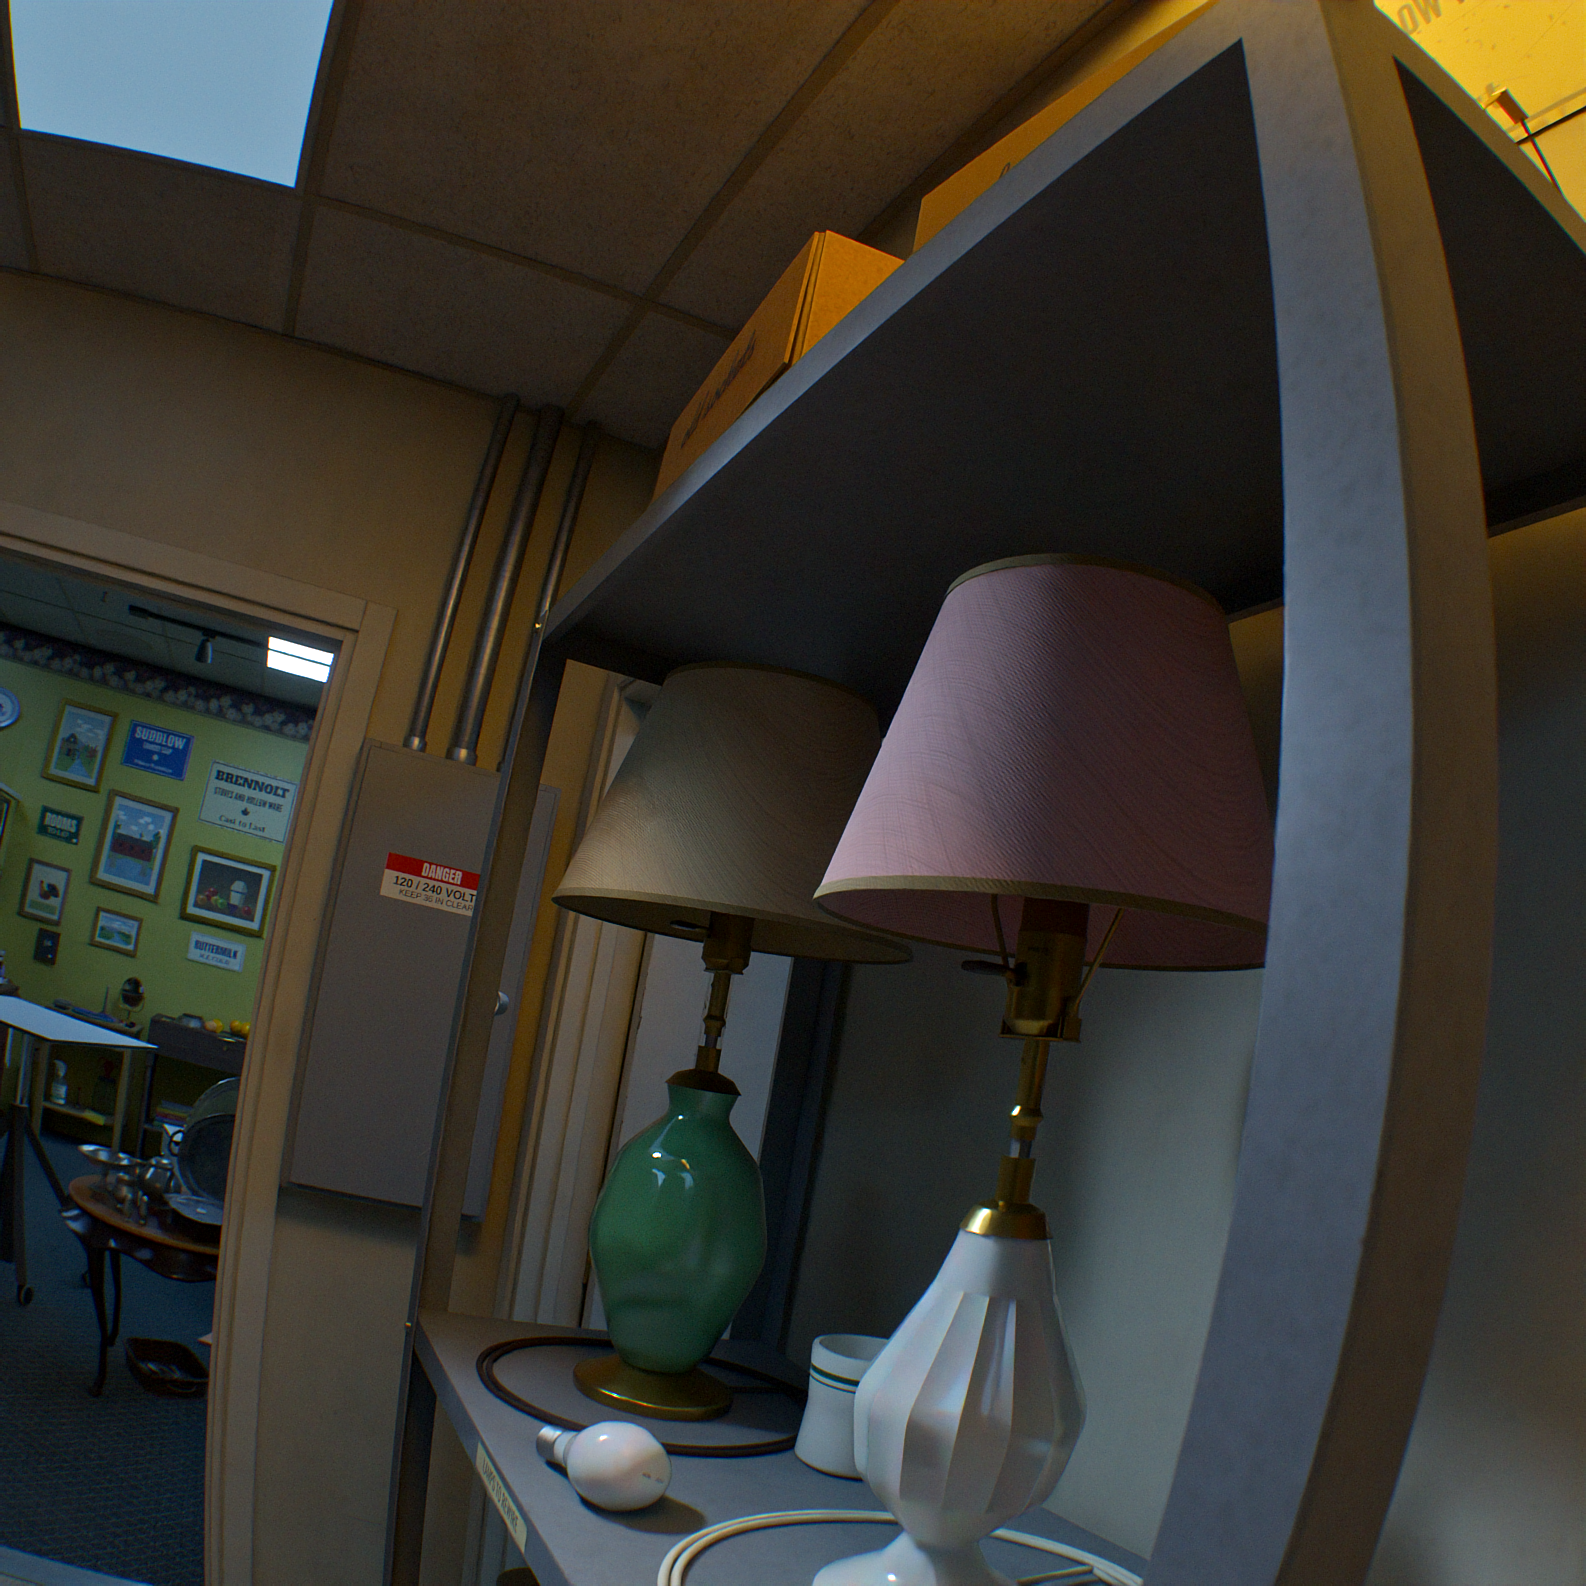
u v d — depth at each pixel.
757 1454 0.705
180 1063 6.151
